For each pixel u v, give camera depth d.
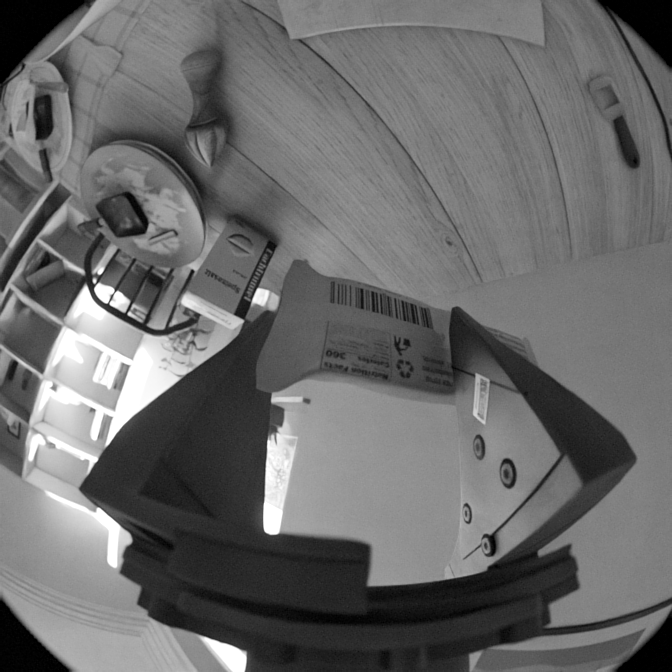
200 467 0.052
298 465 0.865
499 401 0.062
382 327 0.099
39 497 0.756
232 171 0.274
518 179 0.213
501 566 0.053
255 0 0.075
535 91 0.118
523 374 0.057
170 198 0.285
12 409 0.683
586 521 0.282
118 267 1.626
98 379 1.259
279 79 0.165
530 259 0.306
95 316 1.455
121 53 0.081
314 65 0.151
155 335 0.615
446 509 0.503
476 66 0.121
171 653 0.627
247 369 0.079
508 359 0.063
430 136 0.203
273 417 1.085
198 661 0.561
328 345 0.089
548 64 0.084
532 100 0.128
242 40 0.119
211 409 0.059
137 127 0.195
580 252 0.260
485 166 0.215
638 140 0.086
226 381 0.067
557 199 0.212
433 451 0.599
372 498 0.637
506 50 0.093
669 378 0.251
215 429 0.060
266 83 0.169
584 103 0.098
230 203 0.324
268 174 0.277
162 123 0.199
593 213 0.202
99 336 1.471
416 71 0.143
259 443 0.086
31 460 0.745
